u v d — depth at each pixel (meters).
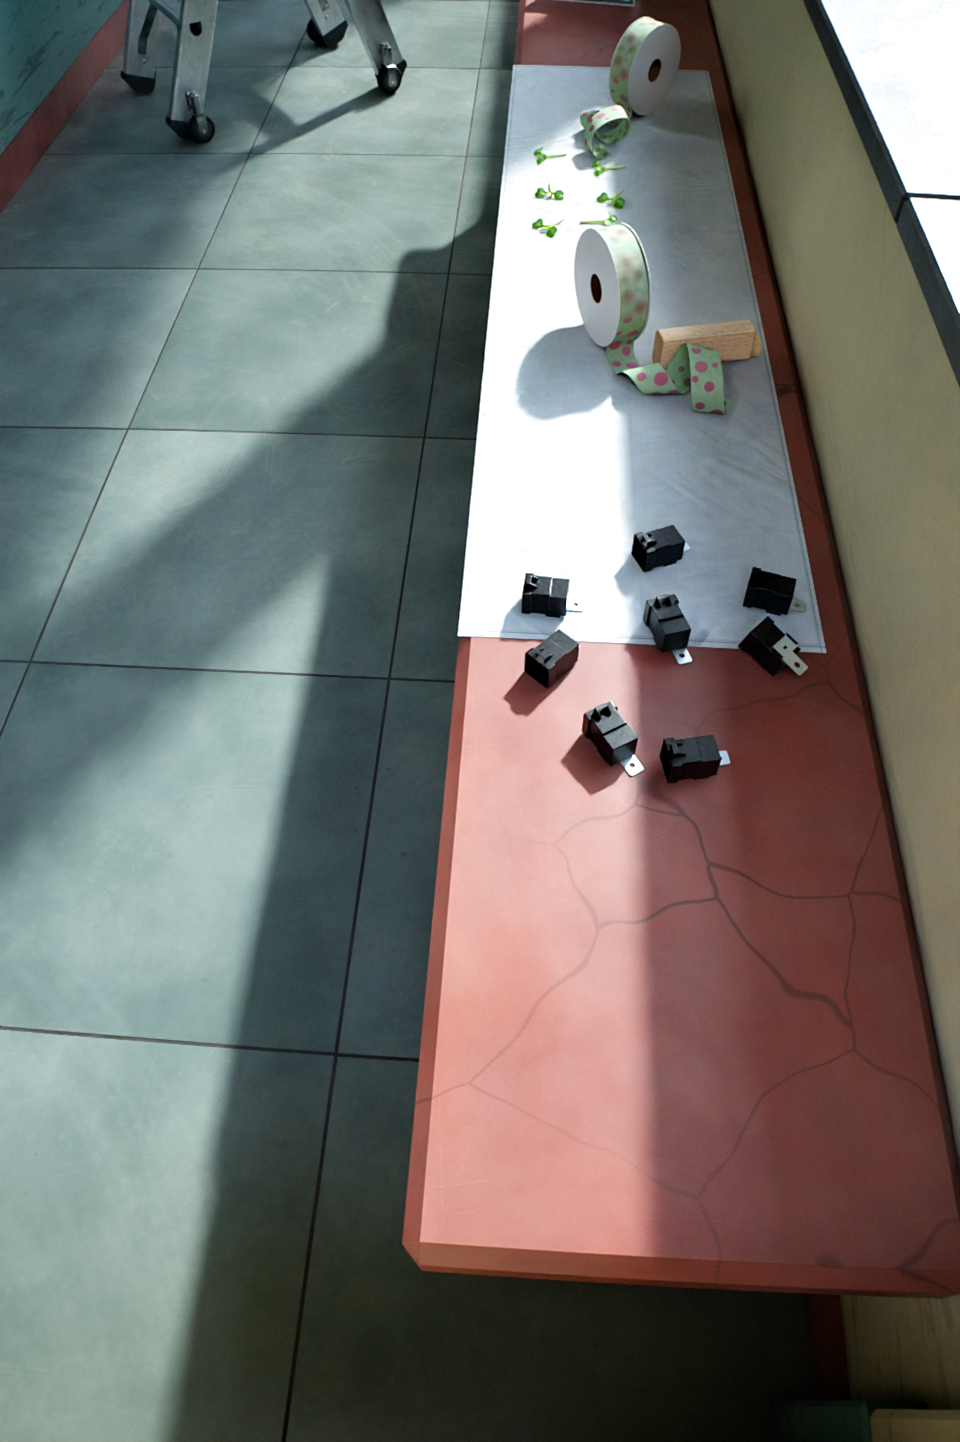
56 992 1.280
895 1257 0.697
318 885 1.369
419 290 2.232
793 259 1.372
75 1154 1.162
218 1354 1.041
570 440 1.226
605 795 0.928
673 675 1.010
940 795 0.826
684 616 1.056
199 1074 1.218
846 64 1.057
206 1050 1.236
